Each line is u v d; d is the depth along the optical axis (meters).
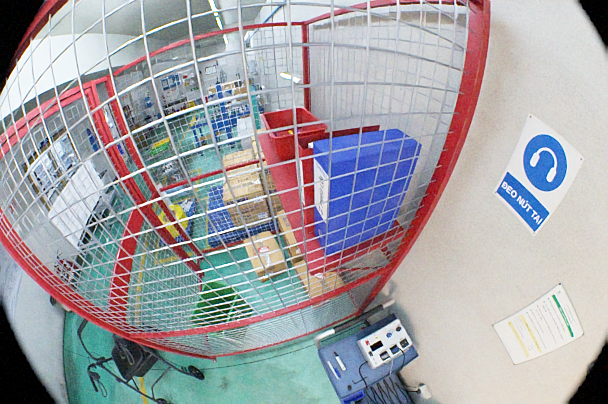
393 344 0.692
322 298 0.687
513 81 0.204
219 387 0.924
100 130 0.577
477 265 0.422
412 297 0.782
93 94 0.458
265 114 1.165
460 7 0.219
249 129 2.613
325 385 1.013
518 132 0.241
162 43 2.077
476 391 0.296
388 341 0.708
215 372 1.026
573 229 0.117
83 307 0.256
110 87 0.605
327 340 1.315
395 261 0.751
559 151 0.143
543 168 0.194
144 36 0.091
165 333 0.510
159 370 0.879
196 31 2.456
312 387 1.003
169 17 1.188
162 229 1.204
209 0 1.119
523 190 0.257
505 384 0.178
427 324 0.679
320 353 0.749
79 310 0.228
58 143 2.877
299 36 1.185
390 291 0.980
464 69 0.270
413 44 0.428
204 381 0.936
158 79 5.269
